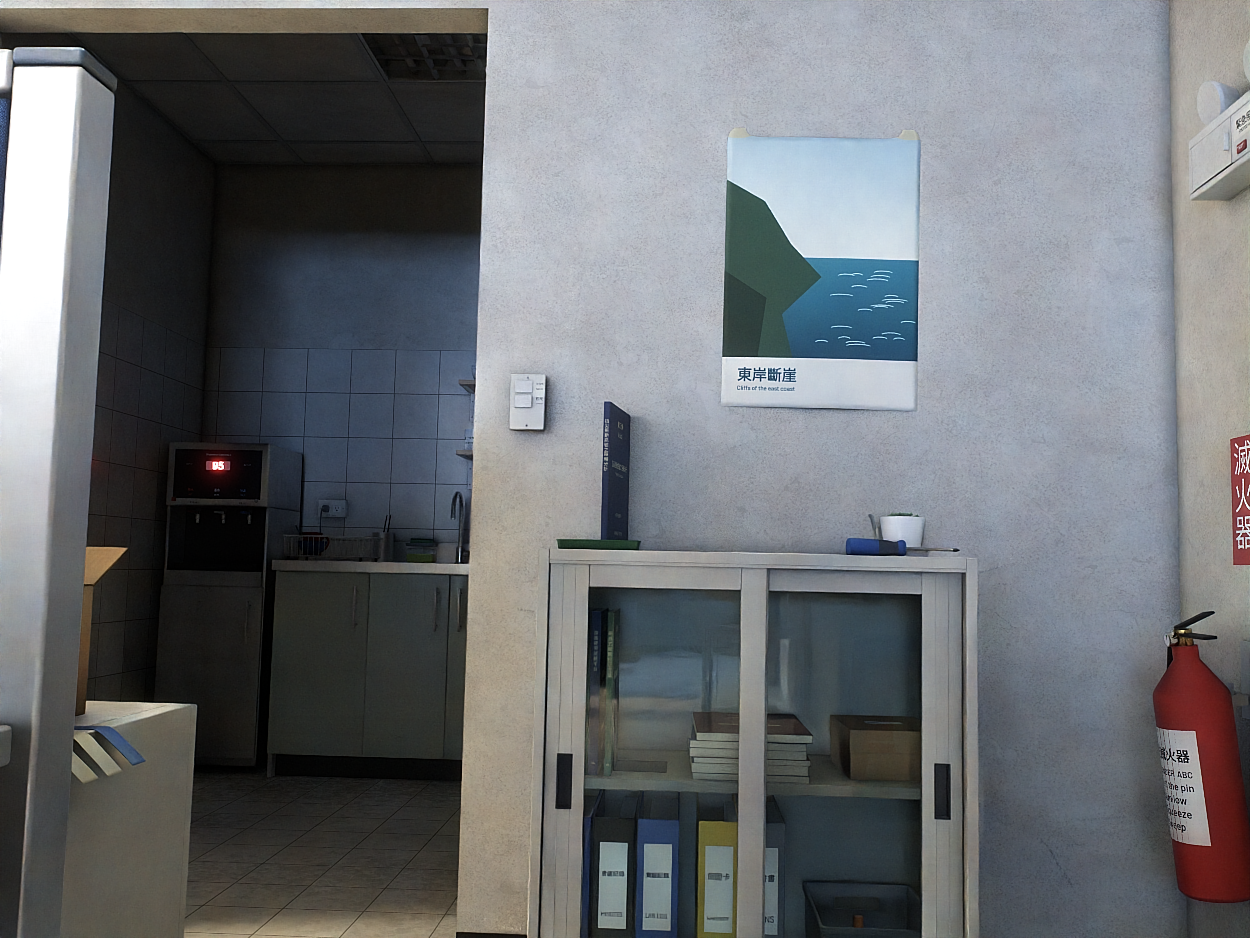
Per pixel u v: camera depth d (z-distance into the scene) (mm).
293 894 2896
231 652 4533
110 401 4276
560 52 2544
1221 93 2110
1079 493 2403
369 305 5107
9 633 754
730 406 2454
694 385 2462
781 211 2482
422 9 2575
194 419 5011
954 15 2509
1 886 739
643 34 2539
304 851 3327
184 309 4892
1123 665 2367
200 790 4169
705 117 2515
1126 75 2478
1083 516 2398
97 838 976
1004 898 2337
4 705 750
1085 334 2432
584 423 2466
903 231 2469
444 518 5004
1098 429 2413
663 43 2534
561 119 2530
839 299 2457
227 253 5160
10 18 2667
